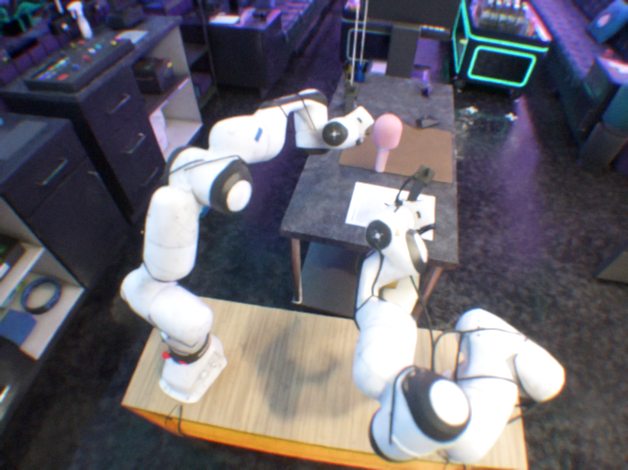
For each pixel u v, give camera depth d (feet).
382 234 2.613
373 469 4.478
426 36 6.018
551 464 4.444
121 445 4.572
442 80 11.101
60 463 4.363
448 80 11.116
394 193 4.283
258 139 2.560
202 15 8.455
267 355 3.616
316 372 3.512
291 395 3.367
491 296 6.150
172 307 2.546
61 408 4.831
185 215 2.309
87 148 5.594
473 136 9.174
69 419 4.742
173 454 4.539
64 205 4.940
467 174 8.199
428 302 6.075
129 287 2.654
